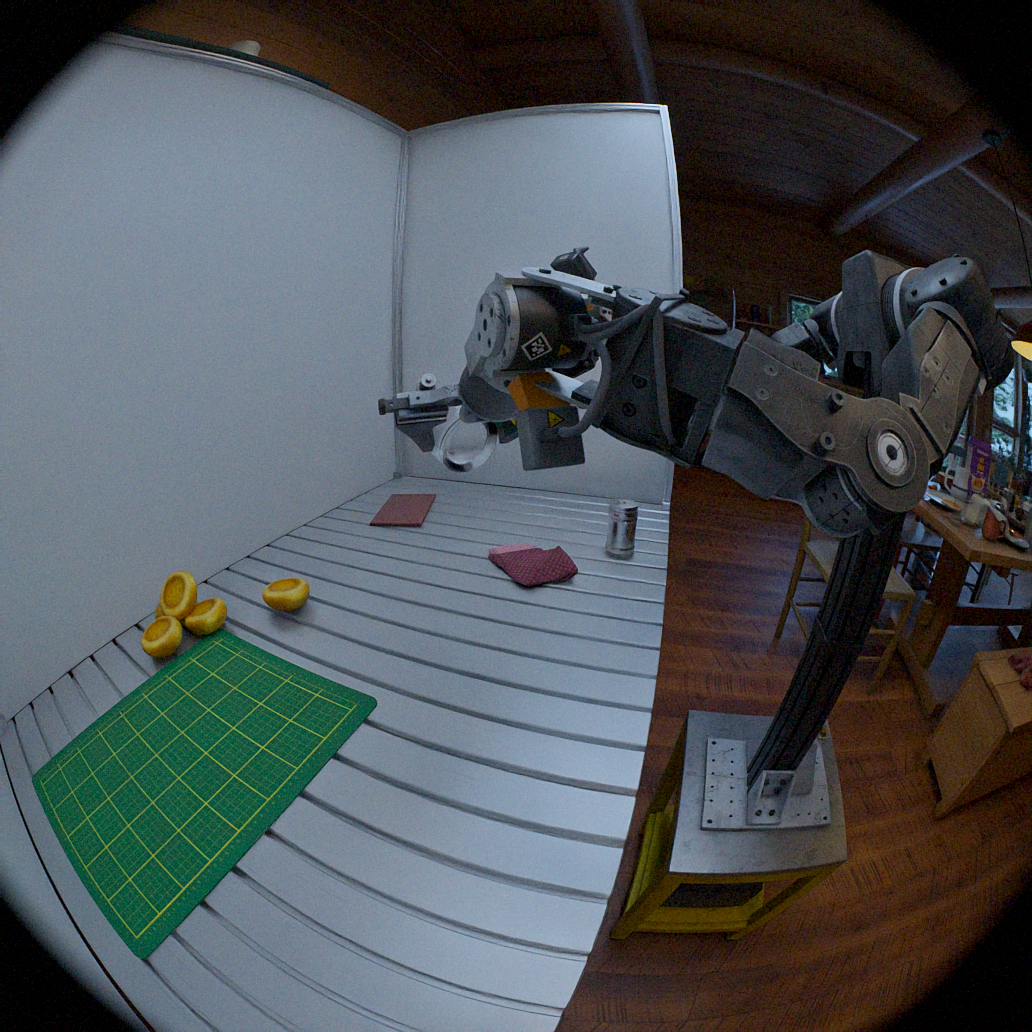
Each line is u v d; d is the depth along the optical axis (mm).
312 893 216
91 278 310
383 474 1201
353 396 1023
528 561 742
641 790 1047
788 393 174
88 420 391
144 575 530
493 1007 135
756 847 435
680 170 3155
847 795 827
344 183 775
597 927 207
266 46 557
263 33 480
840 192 2410
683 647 1677
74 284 281
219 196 484
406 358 1154
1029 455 2369
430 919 221
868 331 300
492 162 883
